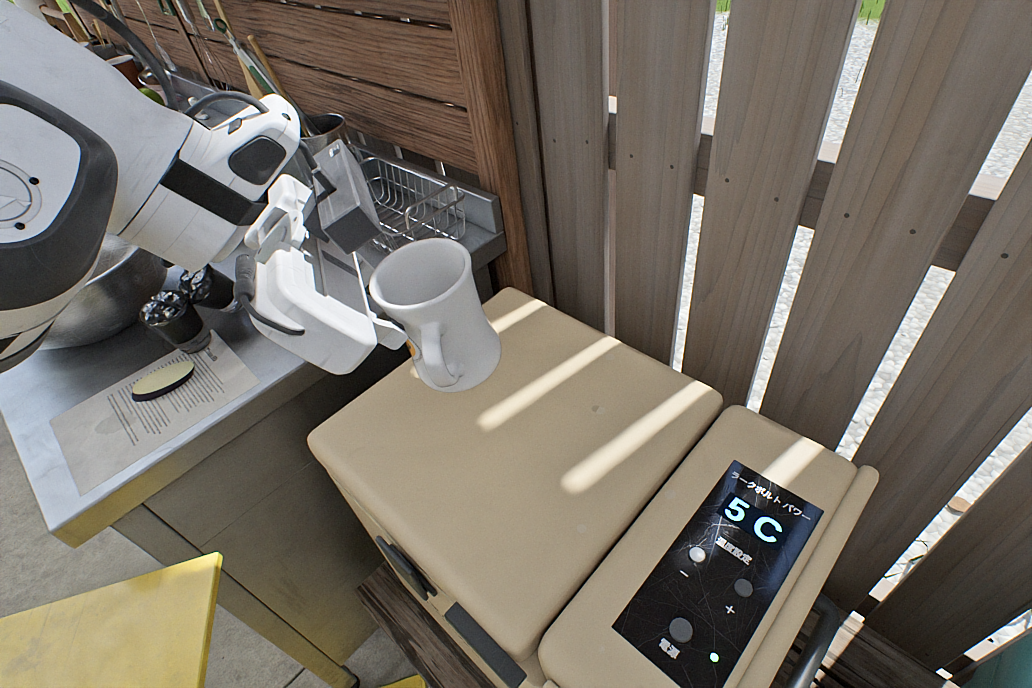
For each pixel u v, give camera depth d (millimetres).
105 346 747
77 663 525
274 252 358
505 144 775
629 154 668
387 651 1213
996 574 652
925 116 440
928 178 464
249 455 699
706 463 549
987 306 489
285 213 411
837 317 600
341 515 882
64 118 265
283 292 326
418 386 669
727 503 514
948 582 712
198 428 619
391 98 872
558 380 651
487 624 467
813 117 498
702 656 426
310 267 377
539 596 473
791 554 474
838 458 539
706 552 483
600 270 834
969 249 474
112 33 1769
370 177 1028
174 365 685
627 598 464
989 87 403
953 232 489
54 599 1389
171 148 311
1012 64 387
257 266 348
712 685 411
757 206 589
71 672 519
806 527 490
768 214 586
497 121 745
